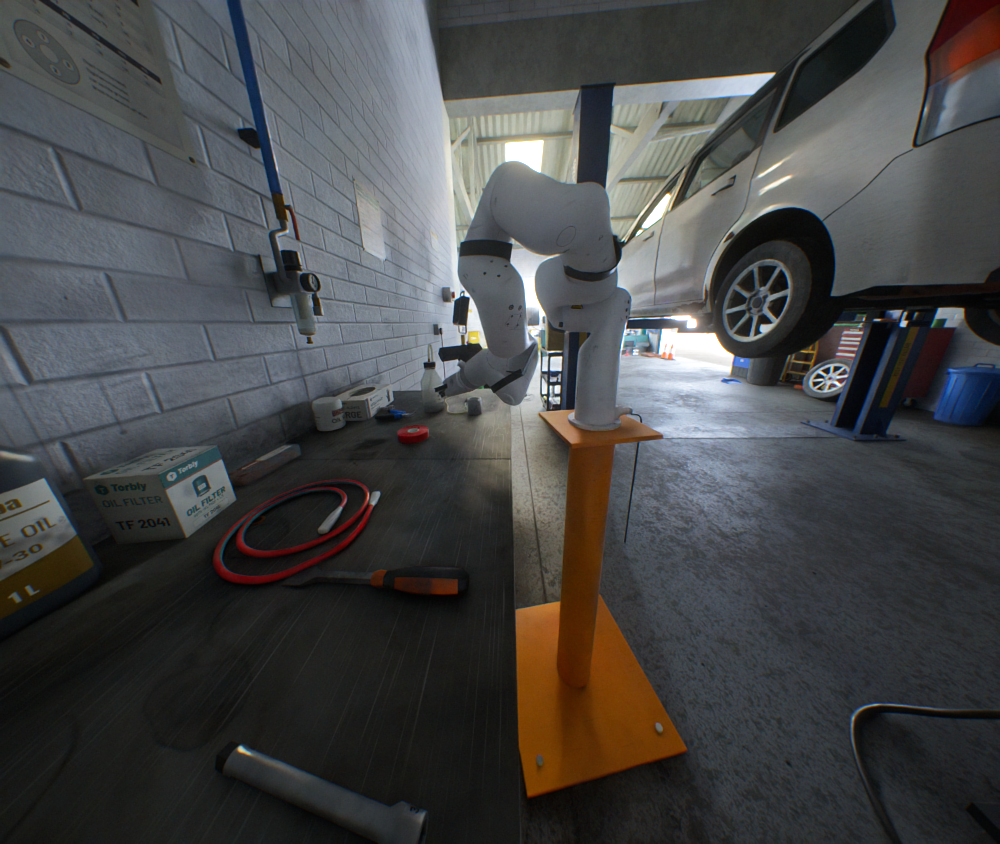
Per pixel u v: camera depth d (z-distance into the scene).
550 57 2.476
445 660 0.237
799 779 0.717
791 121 1.261
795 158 1.226
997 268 0.820
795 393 4.191
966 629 1.040
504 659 0.237
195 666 0.239
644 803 0.689
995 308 1.457
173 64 0.492
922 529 1.519
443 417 0.864
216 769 0.179
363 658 0.241
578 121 2.129
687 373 5.949
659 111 3.085
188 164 0.513
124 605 0.295
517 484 2.068
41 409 0.348
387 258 1.355
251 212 0.638
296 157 0.777
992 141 0.767
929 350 3.144
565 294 0.517
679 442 2.675
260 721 0.204
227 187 0.584
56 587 0.292
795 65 1.355
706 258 1.762
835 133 1.081
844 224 1.050
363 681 0.225
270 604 0.291
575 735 0.797
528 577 1.310
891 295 1.146
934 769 0.726
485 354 0.597
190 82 0.518
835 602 1.152
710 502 1.797
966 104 0.799
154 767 0.184
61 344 0.365
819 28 2.324
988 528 1.511
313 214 0.842
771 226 1.502
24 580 0.273
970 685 0.885
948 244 0.841
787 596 1.183
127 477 0.356
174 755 0.189
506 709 0.206
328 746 0.191
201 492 0.414
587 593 0.779
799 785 0.708
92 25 0.395
